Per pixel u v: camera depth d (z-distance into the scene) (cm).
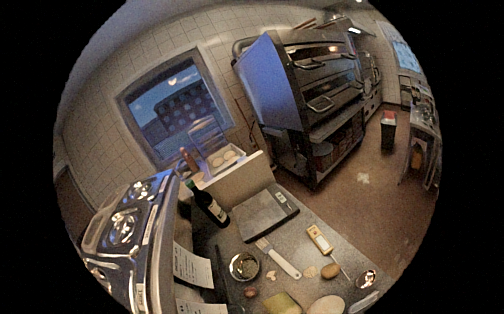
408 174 79.6
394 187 86.1
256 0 118.6
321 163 134.1
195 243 50.6
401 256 28.6
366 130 186.0
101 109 100.3
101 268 6.5
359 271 17.8
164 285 10.9
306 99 112.5
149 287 9.0
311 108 93.1
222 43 138.0
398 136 127.8
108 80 92.8
